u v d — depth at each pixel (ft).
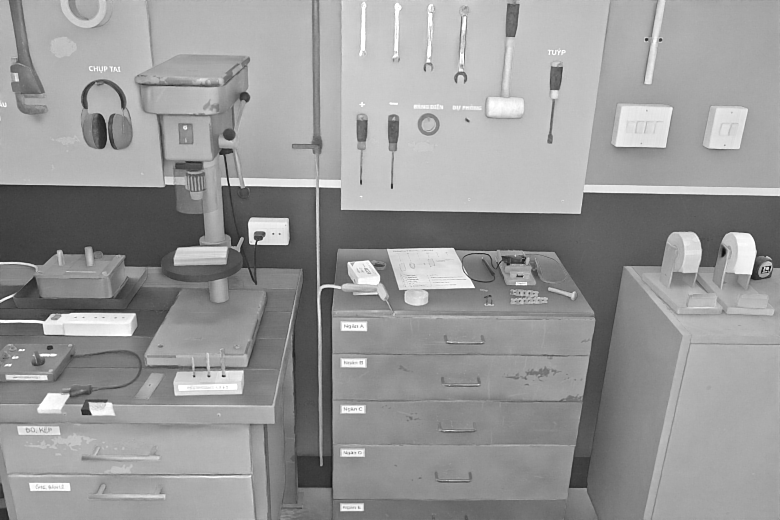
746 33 6.598
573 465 8.483
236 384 5.117
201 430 5.168
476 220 7.232
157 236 7.189
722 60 6.687
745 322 6.305
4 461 5.290
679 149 7.010
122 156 6.734
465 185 6.954
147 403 5.013
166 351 5.456
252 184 7.008
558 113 6.707
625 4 6.464
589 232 7.323
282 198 7.076
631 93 6.780
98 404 4.983
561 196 7.030
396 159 6.830
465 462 6.527
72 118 6.580
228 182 6.472
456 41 6.423
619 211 7.244
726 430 6.453
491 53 6.473
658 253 7.441
